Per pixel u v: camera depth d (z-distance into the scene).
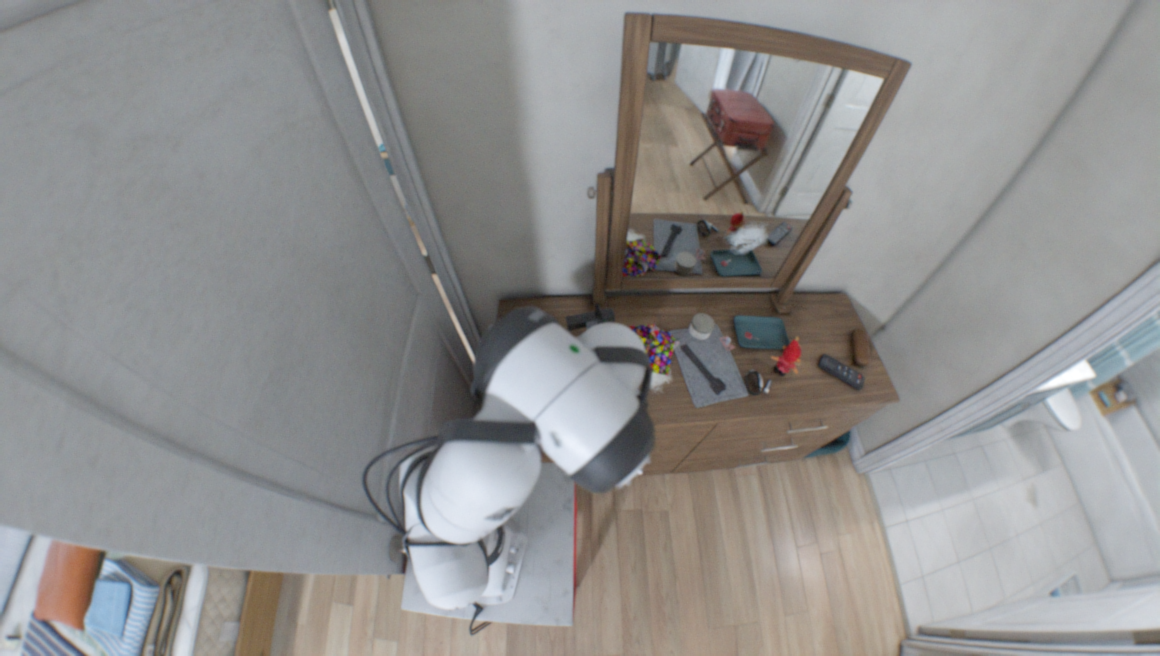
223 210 0.346
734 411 0.977
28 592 0.602
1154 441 0.956
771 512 1.535
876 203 0.904
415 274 1.008
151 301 0.251
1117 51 0.316
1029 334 0.742
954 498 1.429
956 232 0.961
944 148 0.717
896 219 0.946
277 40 0.393
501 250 1.091
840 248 1.069
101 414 0.189
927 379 1.193
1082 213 0.533
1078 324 0.575
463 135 0.777
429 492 0.347
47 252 0.145
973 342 0.968
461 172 0.861
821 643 1.148
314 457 0.504
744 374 1.046
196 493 0.278
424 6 0.536
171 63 0.235
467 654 1.217
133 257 0.229
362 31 0.549
